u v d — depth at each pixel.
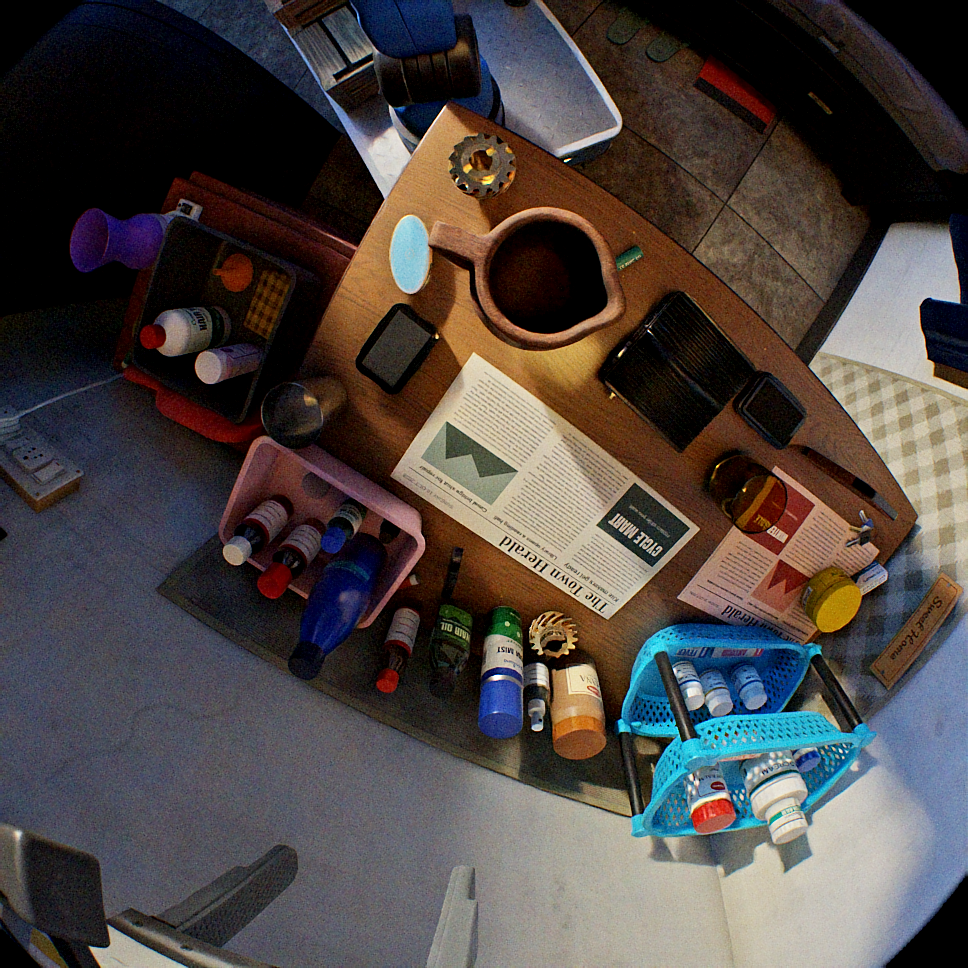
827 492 0.520
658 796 0.436
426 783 0.481
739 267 1.019
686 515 0.558
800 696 0.621
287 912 0.281
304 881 0.316
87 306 0.860
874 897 0.253
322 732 0.465
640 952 0.372
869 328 0.813
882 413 0.701
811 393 0.470
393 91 0.459
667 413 0.464
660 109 0.862
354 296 0.487
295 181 0.951
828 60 0.395
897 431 0.647
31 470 0.425
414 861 0.389
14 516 0.397
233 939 0.233
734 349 0.427
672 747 0.478
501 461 0.551
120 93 0.336
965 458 0.461
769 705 0.626
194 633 0.467
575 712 0.557
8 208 0.297
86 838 0.225
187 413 0.566
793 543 0.556
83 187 0.411
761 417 0.472
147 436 0.672
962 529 0.434
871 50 0.226
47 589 0.374
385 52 0.366
